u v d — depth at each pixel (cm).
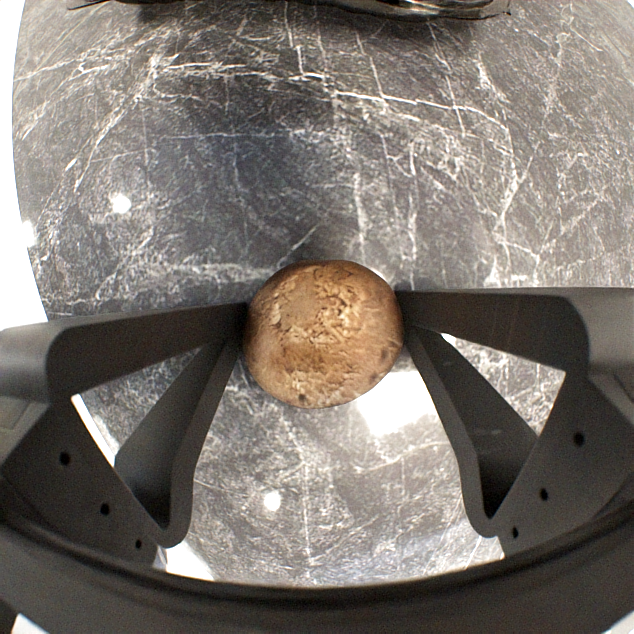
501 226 10.6
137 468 5.6
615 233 10.2
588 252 10.4
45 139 10.8
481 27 9.4
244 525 12.4
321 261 9.0
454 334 6.1
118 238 11.2
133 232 11.2
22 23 9.5
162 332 5.6
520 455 5.3
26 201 11.2
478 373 7.1
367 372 7.9
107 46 10.1
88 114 10.6
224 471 12.1
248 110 10.5
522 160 10.2
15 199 11.4
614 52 8.6
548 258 10.6
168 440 6.0
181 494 5.7
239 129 10.6
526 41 9.3
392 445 11.6
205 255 11.1
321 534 12.3
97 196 11.0
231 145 10.7
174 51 10.2
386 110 10.3
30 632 32.0
